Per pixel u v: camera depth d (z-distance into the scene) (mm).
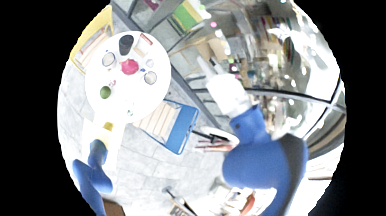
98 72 200
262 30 4240
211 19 1721
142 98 453
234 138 991
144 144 1120
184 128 713
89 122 246
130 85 380
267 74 2462
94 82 195
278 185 51
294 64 2478
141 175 1051
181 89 1515
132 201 777
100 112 256
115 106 329
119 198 578
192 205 2417
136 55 355
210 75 198
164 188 1410
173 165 1582
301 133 1962
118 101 340
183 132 702
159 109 812
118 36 207
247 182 101
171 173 1555
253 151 123
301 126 2075
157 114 802
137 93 423
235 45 1597
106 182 139
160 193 1331
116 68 286
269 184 71
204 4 1049
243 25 3313
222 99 196
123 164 830
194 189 2297
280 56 5282
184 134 694
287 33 1534
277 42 4023
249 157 119
